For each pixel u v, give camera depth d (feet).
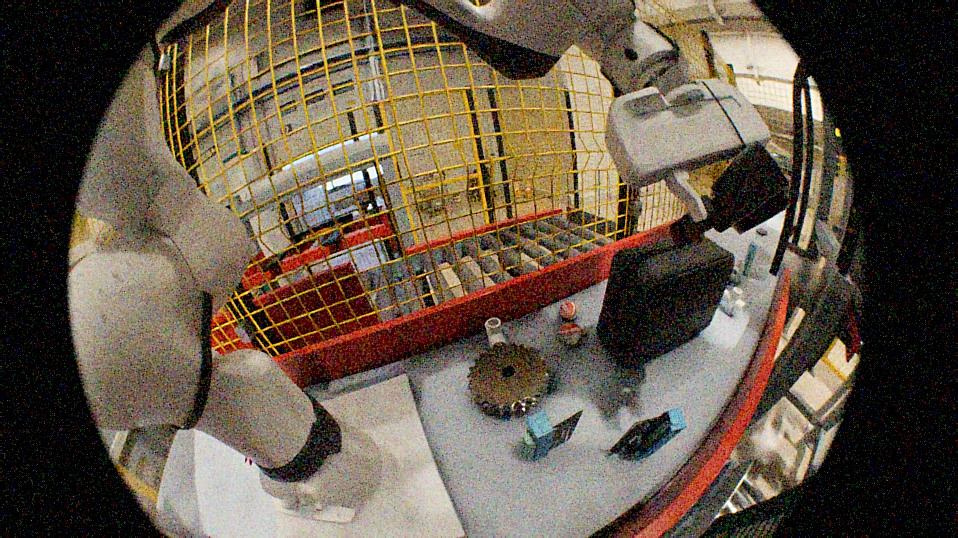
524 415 1.014
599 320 1.240
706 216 0.384
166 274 0.212
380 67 13.528
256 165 13.489
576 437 0.844
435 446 0.942
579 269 1.671
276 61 9.576
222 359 0.343
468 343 1.533
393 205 4.445
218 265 0.401
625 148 0.442
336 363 1.356
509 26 0.402
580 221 4.944
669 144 0.390
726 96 0.262
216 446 0.769
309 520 0.521
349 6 9.077
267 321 1.499
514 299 1.582
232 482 0.581
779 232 1.653
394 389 1.227
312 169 3.541
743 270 1.222
